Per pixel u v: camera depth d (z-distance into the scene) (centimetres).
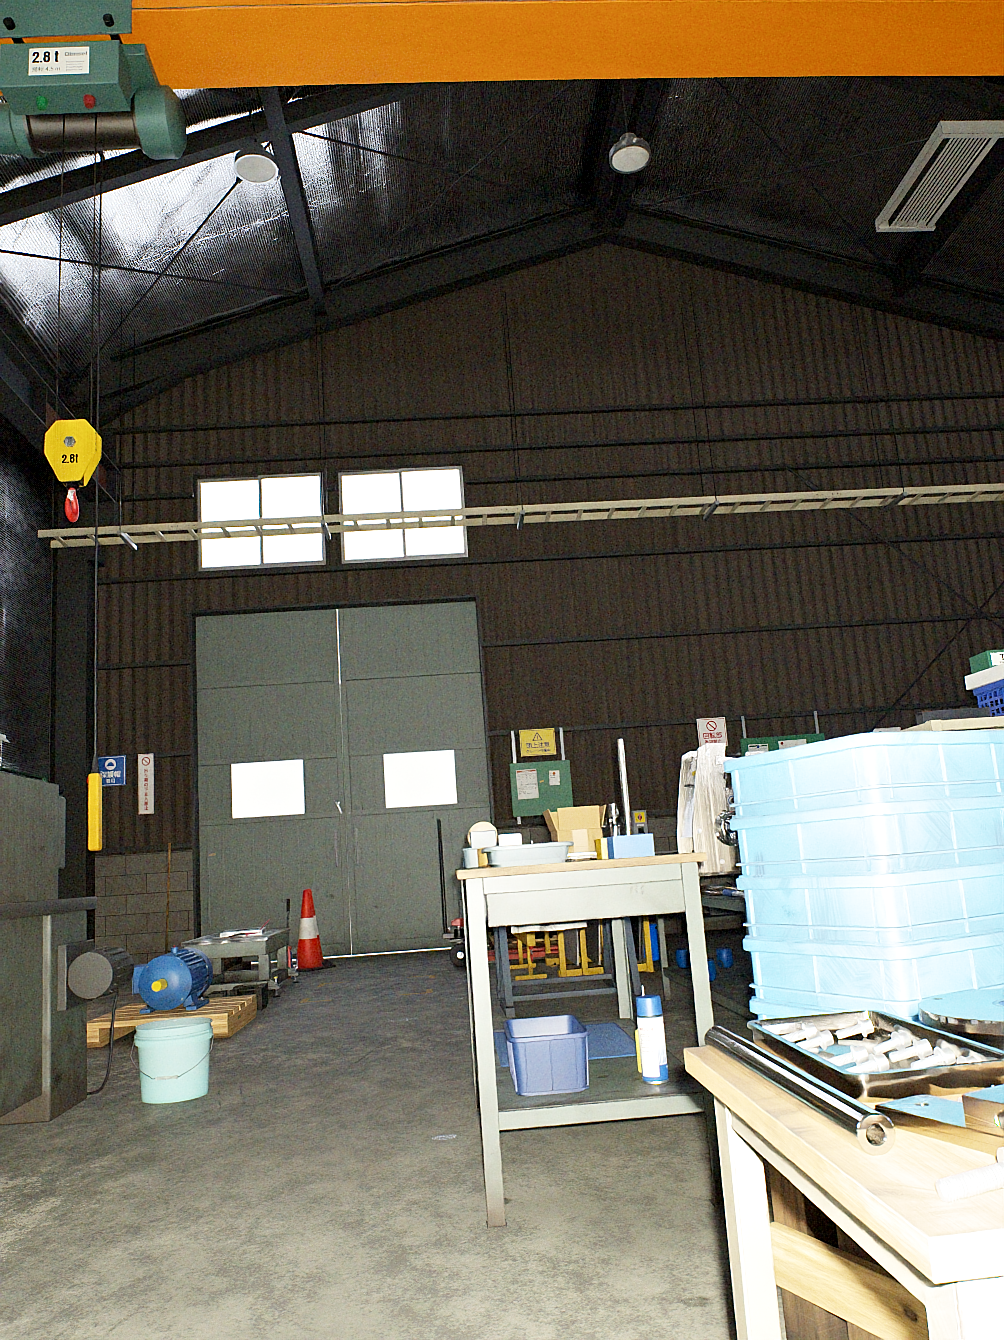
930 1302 51.7
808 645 1088.3
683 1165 262.7
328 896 1020.3
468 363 1127.3
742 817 174.8
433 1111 341.7
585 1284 193.2
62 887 971.6
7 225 834.8
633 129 1018.4
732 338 1151.7
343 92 833.5
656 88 932.5
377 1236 227.0
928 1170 56.7
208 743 1043.6
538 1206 239.5
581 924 363.2
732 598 1094.7
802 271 1142.9
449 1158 284.8
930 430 1134.4
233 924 1010.6
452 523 958.1
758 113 966.4
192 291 1020.0
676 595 1090.4
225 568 1067.6
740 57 578.9
